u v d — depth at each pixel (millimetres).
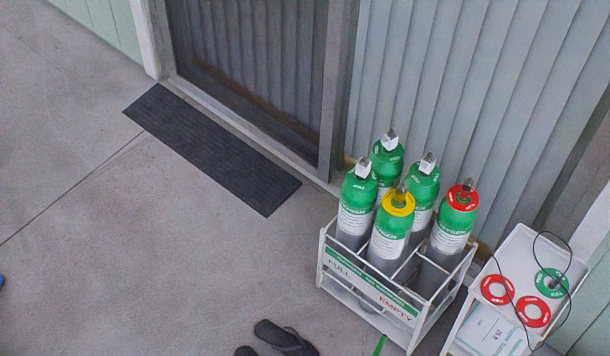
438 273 2302
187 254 2695
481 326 2285
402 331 2490
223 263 2675
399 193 1976
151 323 2533
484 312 2314
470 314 2321
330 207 2826
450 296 2570
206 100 3108
